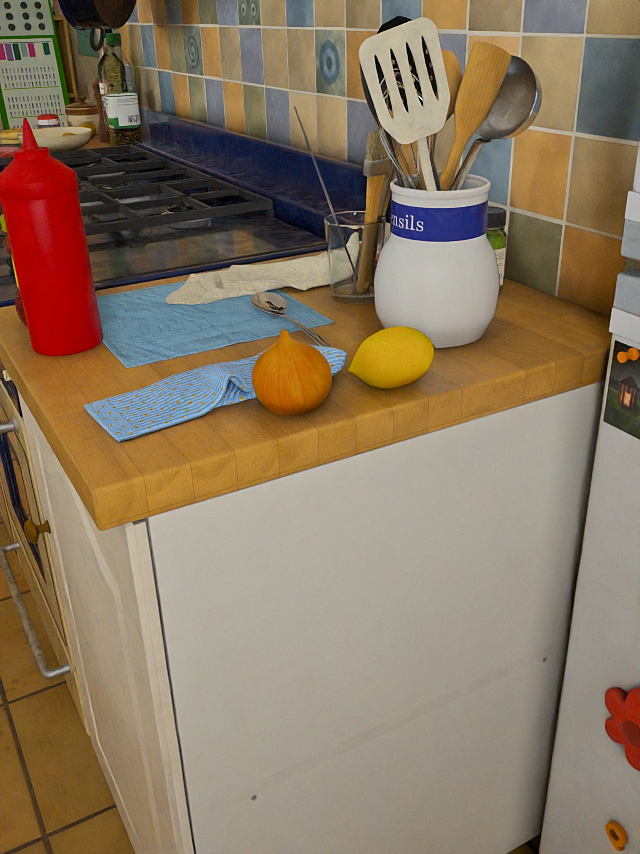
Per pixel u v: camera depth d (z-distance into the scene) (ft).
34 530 3.786
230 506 2.384
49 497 3.571
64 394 2.680
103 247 4.299
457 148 2.892
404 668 3.062
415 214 2.762
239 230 4.545
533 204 3.417
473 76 2.775
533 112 2.829
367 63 2.473
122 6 6.020
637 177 2.528
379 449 2.580
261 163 5.308
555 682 3.612
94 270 3.929
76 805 4.765
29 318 2.940
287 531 2.526
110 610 2.832
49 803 4.782
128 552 2.289
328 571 2.677
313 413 2.510
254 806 2.950
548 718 3.700
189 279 3.680
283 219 4.851
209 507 2.349
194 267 3.884
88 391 2.696
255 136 5.526
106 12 5.806
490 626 3.221
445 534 2.885
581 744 3.462
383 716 3.112
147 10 6.692
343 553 2.679
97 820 4.675
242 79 5.484
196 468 2.269
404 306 2.858
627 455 2.841
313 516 2.554
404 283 2.831
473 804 3.672
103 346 3.049
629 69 2.853
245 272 3.696
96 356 2.964
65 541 3.456
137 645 2.528
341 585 2.731
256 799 2.940
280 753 2.907
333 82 4.523
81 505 2.892
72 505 3.019
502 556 3.088
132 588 2.368
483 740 3.511
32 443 3.636
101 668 3.434
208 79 5.975
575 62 3.049
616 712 3.126
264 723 2.808
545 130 3.266
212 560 2.428
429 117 2.584
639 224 2.561
